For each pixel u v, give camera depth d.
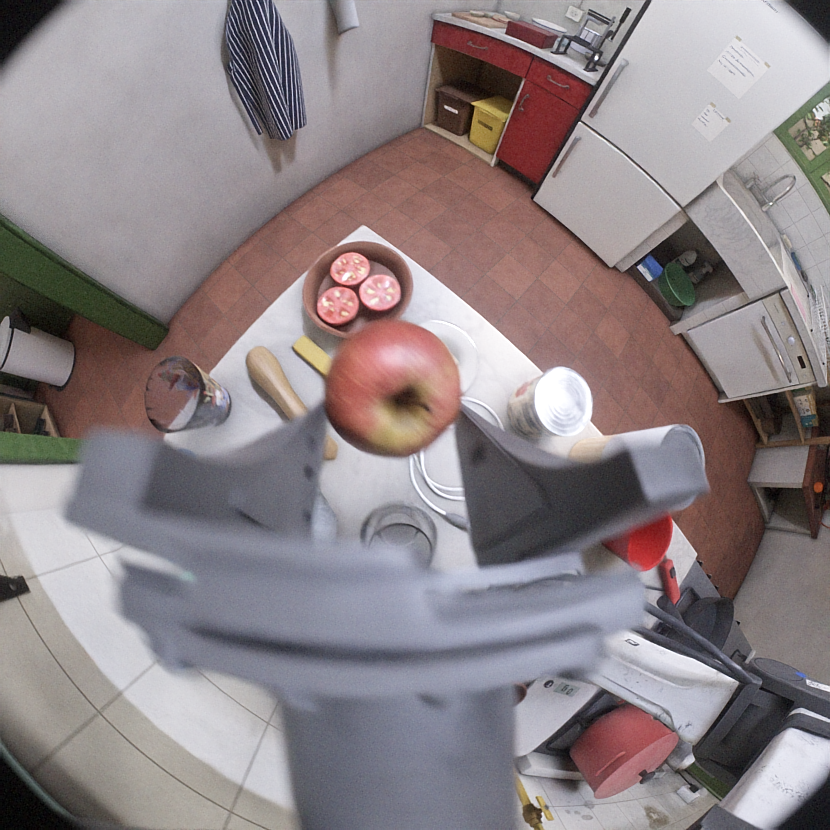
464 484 0.135
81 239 0.504
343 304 0.386
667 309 1.478
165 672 0.175
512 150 1.309
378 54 0.799
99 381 1.128
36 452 0.189
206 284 1.263
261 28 0.346
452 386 0.122
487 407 0.416
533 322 1.404
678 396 1.468
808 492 0.907
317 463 0.128
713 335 1.248
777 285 0.694
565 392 0.344
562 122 0.965
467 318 0.433
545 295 1.432
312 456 0.120
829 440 0.815
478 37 0.724
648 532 0.378
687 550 0.432
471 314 0.434
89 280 0.621
